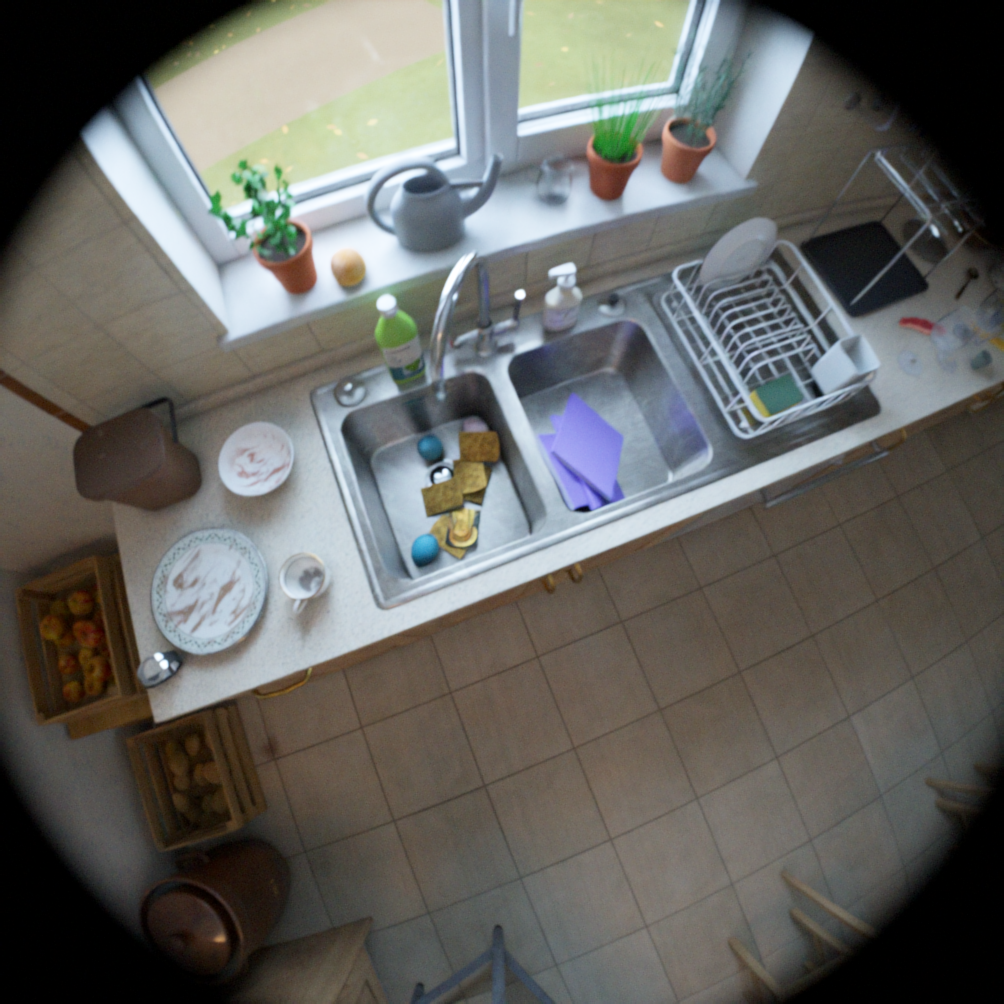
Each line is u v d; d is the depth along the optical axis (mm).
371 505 1024
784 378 1003
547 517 960
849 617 1804
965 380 1068
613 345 1166
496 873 1564
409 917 1519
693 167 923
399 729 1684
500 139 859
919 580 1843
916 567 1857
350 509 957
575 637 1775
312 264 843
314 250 909
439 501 1138
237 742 1595
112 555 1401
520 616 1792
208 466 980
